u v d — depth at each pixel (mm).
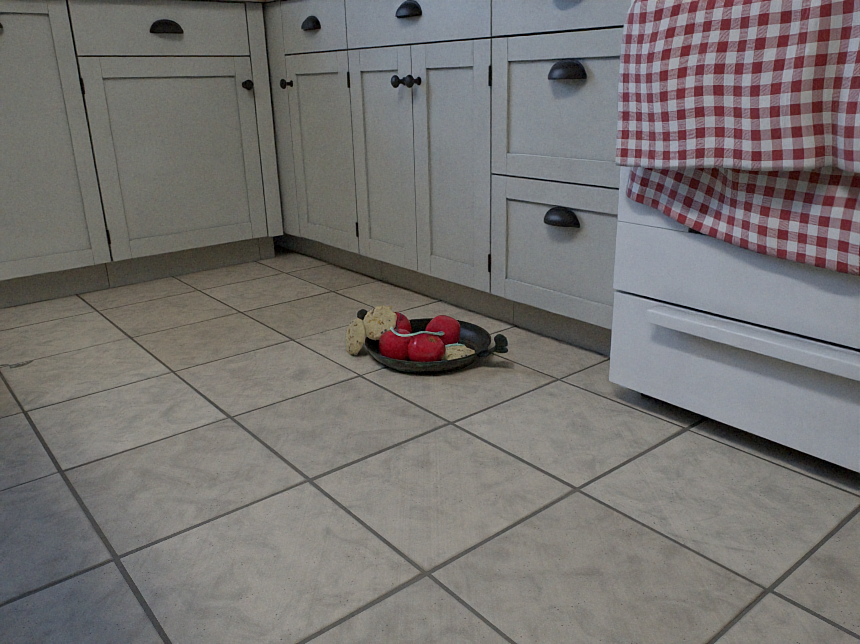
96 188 2149
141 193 2243
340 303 2111
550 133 1548
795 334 1110
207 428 1364
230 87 2342
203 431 1352
